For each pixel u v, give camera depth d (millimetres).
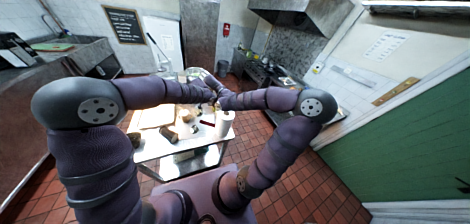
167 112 866
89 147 137
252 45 3276
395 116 1050
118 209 179
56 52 1246
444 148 826
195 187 462
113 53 2176
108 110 149
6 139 756
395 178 1085
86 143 135
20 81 861
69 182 136
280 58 2373
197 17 1762
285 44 2197
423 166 926
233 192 371
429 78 854
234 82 3308
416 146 951
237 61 3146
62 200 891
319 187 1435
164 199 341
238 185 361
